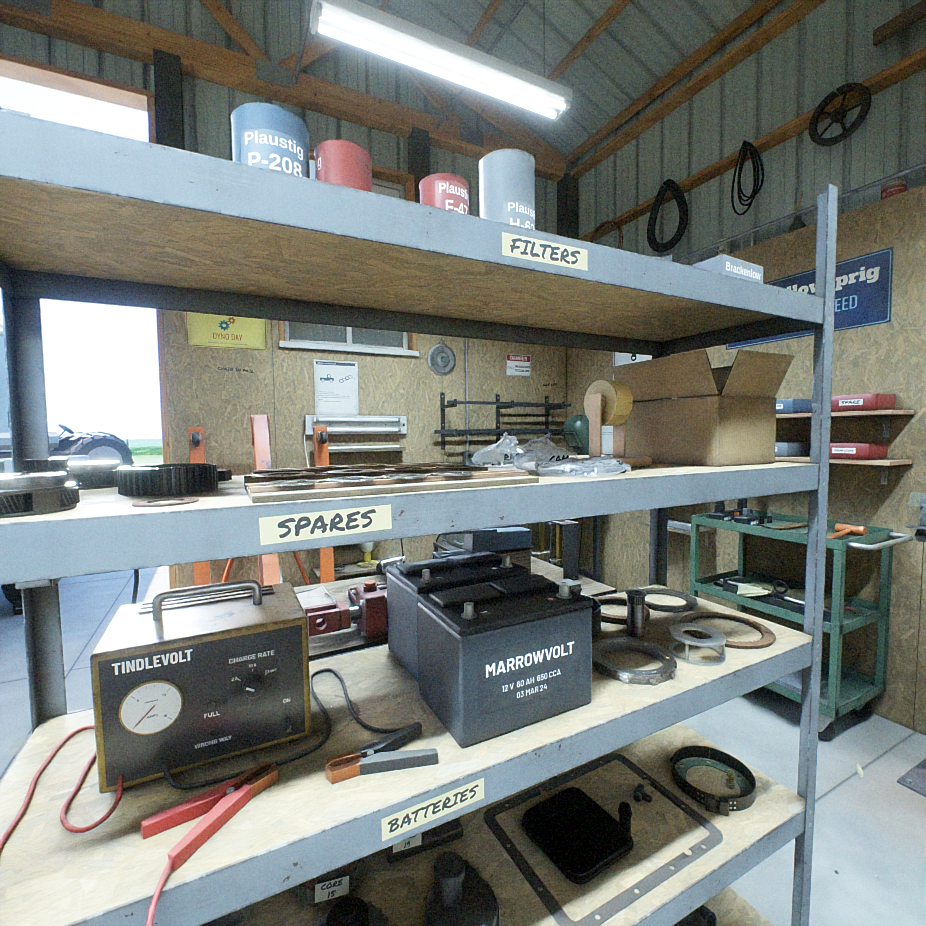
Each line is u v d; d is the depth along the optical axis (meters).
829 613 2.075
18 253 0.680
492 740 0.724
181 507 0.502
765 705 2.333
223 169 0.478
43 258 0.701
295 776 0.651
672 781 1.167
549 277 0.819
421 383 3.544
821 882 1.407
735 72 2.857
